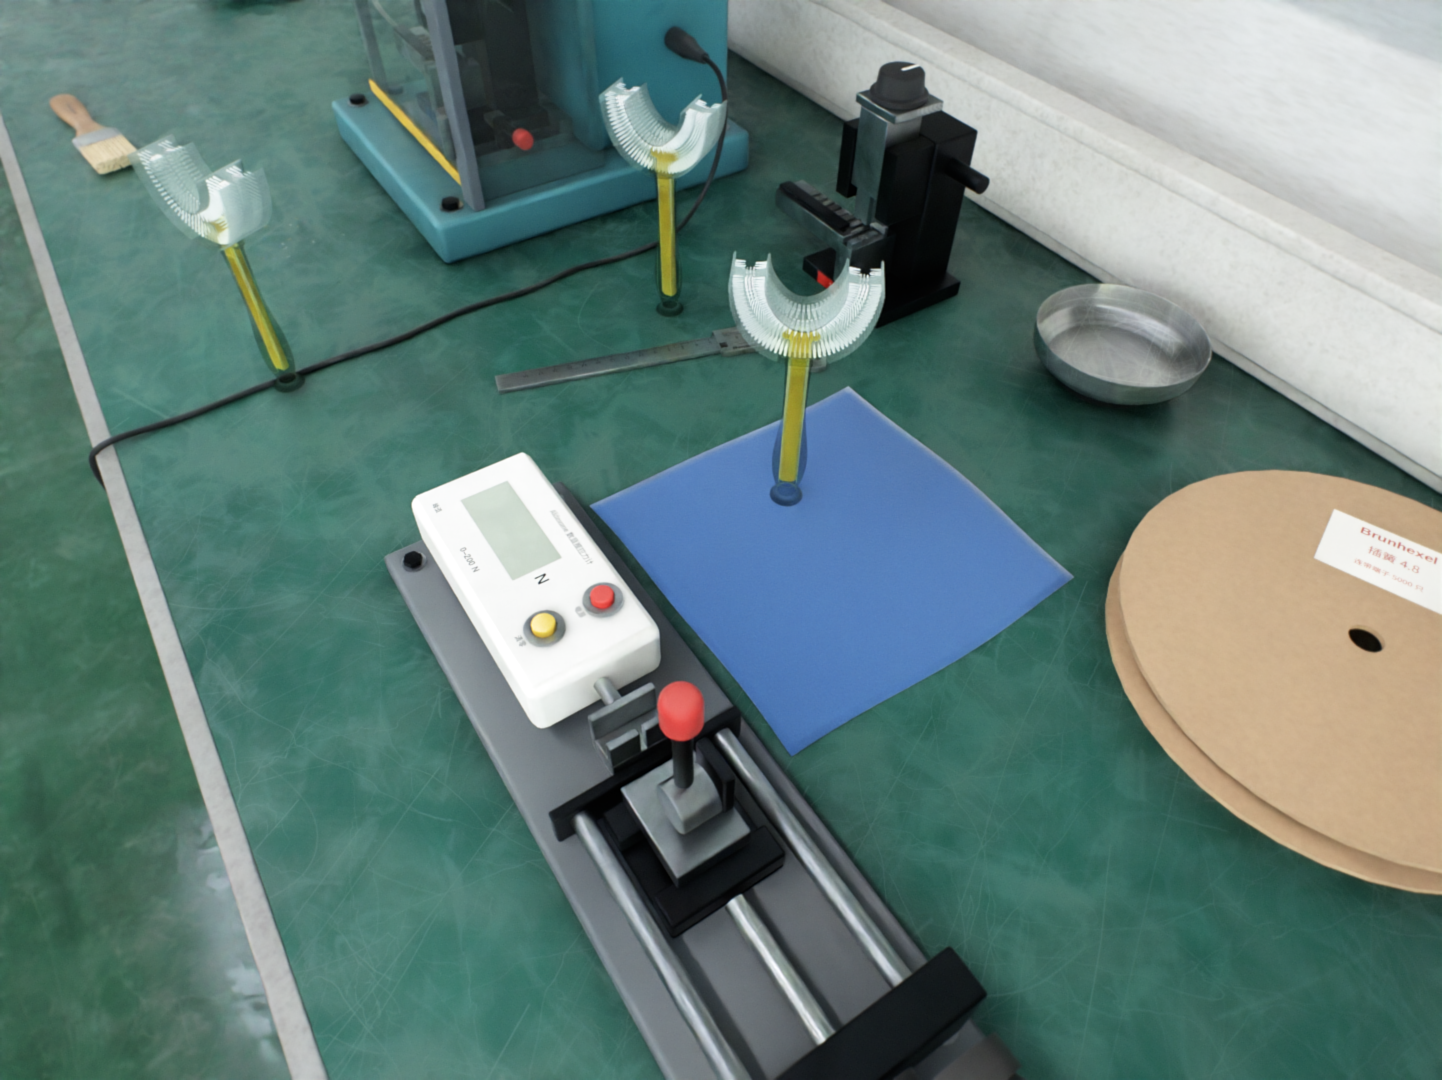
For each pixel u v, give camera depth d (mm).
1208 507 526
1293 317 595
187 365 637
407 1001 375
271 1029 1073
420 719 460
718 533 541
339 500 556
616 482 568
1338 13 588
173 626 495
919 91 587
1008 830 425
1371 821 404
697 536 539
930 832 424
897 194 618
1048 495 565
